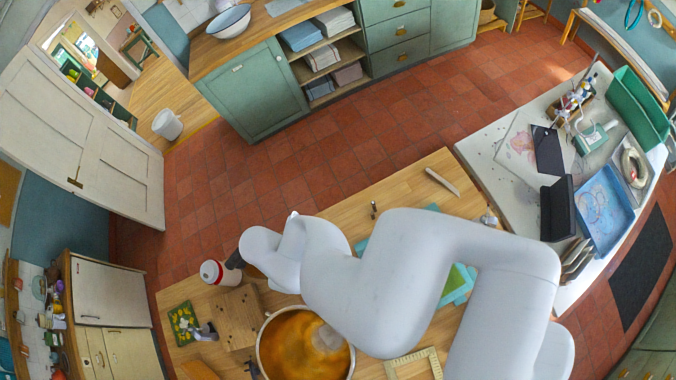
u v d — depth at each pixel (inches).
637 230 38.22
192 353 27.32
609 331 31.83
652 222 35.61
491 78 71.87
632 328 27.53
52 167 36.67
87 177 49.52
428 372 21.20
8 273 24.17
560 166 26.13
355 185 68.21
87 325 39.41
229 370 25.55
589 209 22.78
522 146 29.05
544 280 5.80
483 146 30.59
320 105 79.83
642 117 19.29
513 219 26.00
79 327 35.24
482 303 6.80
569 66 66.11
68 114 45.34
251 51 51.69
